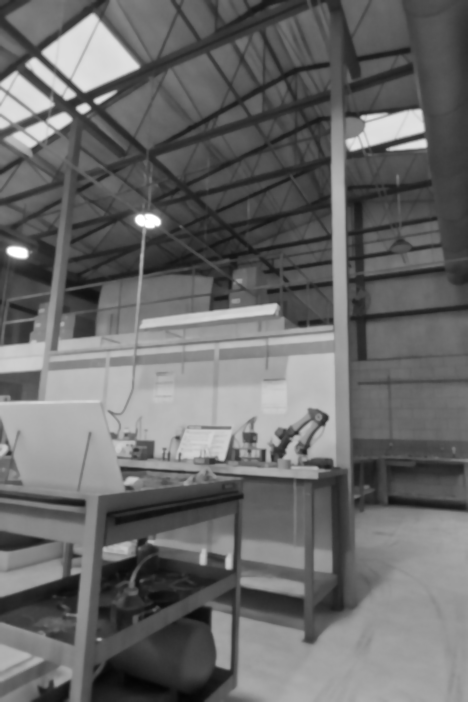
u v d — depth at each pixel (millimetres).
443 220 6556
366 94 6980
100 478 1332
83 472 1357
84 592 1126
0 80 6229
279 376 3561
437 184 5718
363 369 9568
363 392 9475
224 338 3839
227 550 3479
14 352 9018
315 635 2560
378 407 9278
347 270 3520
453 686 2055
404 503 8710
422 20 3488
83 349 4583
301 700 1903
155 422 4023
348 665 2221
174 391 3994
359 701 1909
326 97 5128
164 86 6743
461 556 4585
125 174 8380
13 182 8085
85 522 1214
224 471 2851
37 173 7985
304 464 2936
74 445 1339
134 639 1253
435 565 4195
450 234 6915
